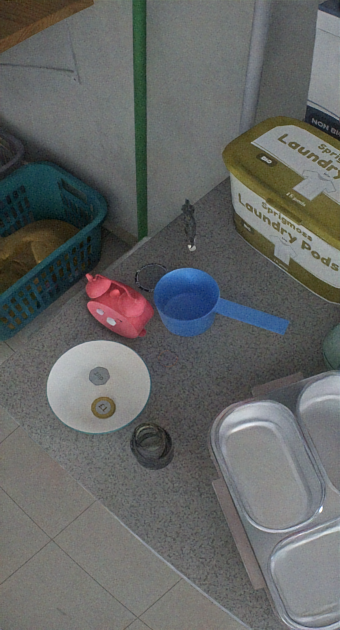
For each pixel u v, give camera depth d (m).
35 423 0.532
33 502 1.369
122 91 1.144
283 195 0.504
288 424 0.481
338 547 0.447
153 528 0.476
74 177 1.574
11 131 1.795
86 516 1.346
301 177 0.514
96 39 1.052
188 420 0.526
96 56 1.103
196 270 0.554
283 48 0.745
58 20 0.924
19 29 0.880
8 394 0.548
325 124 0.618
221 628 1.183
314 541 0.452
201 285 0.572
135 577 1.262
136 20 0.824
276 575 0.439
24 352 0.570
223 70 0.877
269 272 0.601
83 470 0.506
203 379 0.545
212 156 1.100
